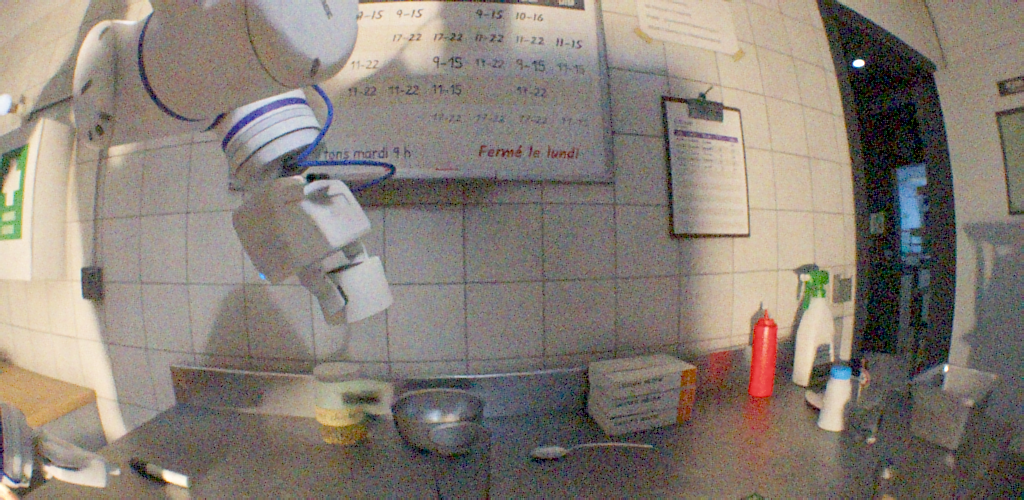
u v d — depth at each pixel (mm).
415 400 690
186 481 368
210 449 492
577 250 805
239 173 316
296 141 321
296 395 686
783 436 549
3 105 410
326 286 321
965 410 311
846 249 940
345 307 345
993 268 869
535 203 793
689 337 847
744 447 542
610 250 816
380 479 501
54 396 484
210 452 483
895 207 3092
